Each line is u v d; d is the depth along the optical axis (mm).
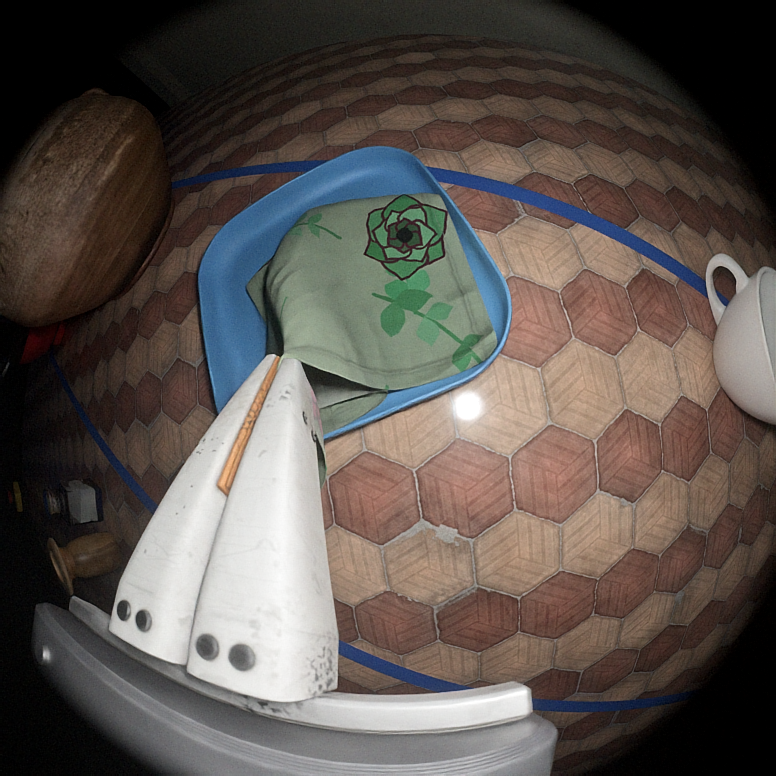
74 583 283
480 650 131
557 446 136
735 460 94
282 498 51
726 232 97
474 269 151
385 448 159
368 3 182
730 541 85
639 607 105
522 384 144
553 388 140
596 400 133
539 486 137
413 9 186
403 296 162
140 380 223
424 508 151
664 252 122
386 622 148
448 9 170
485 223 157
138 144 128
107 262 172
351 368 120
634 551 114
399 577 150
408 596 147
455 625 138
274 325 149
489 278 142
